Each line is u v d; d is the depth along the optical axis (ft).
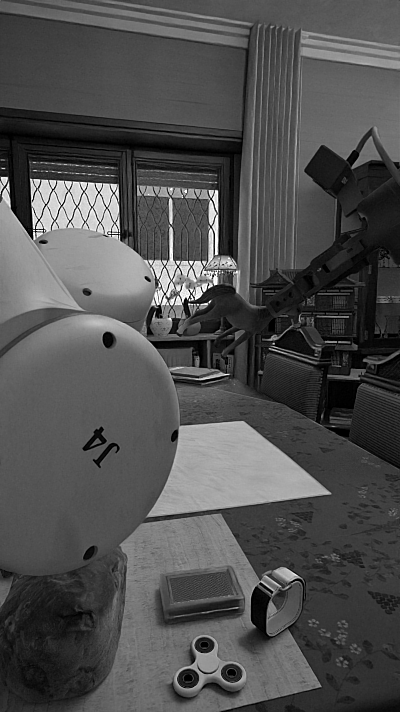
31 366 0.450
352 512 2.568
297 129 10.274
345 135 10.586
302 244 10.705
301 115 10.251
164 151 10.393
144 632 1.651
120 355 0.532
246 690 1.411
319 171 1.244
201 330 11.226
